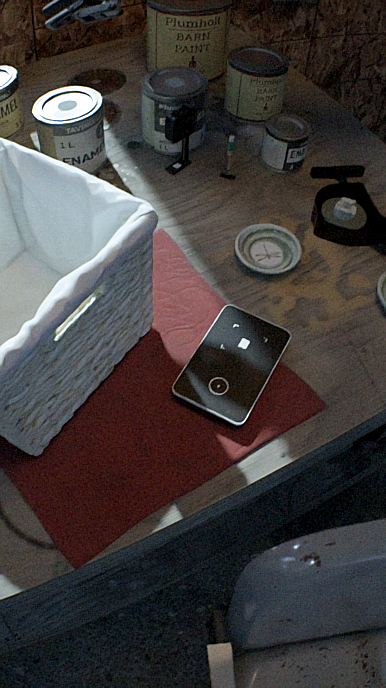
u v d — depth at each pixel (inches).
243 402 25.96
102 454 25.13
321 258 32.01
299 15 52.59
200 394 26.07
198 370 26.73
